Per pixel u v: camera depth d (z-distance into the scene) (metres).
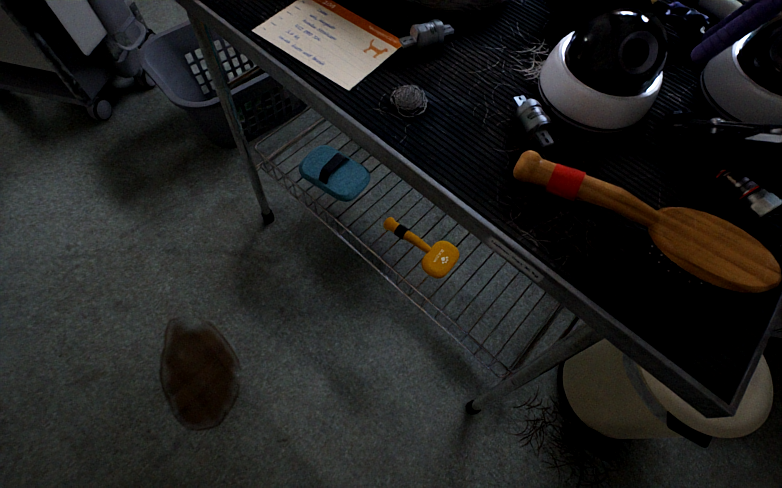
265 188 1.296
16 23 1.029
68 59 1.190
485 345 1.108
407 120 0.427
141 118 1.395
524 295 1.181
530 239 0.371
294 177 1.321
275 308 1.121
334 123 0.448
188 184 1.286
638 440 1.022
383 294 1.158
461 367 1.078
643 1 0.541
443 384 1.056
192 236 1.205
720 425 0.695
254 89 1.189
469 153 0.413
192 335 1.076
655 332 0.337
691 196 0.403
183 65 1.304
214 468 0.942
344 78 0.448
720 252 0.340
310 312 1.122
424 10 0.513
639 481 0.980
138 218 1.222
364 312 1.131
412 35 0.463
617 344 0.353
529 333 1.130
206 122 1.201
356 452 0.974
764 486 0.991
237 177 1.308
